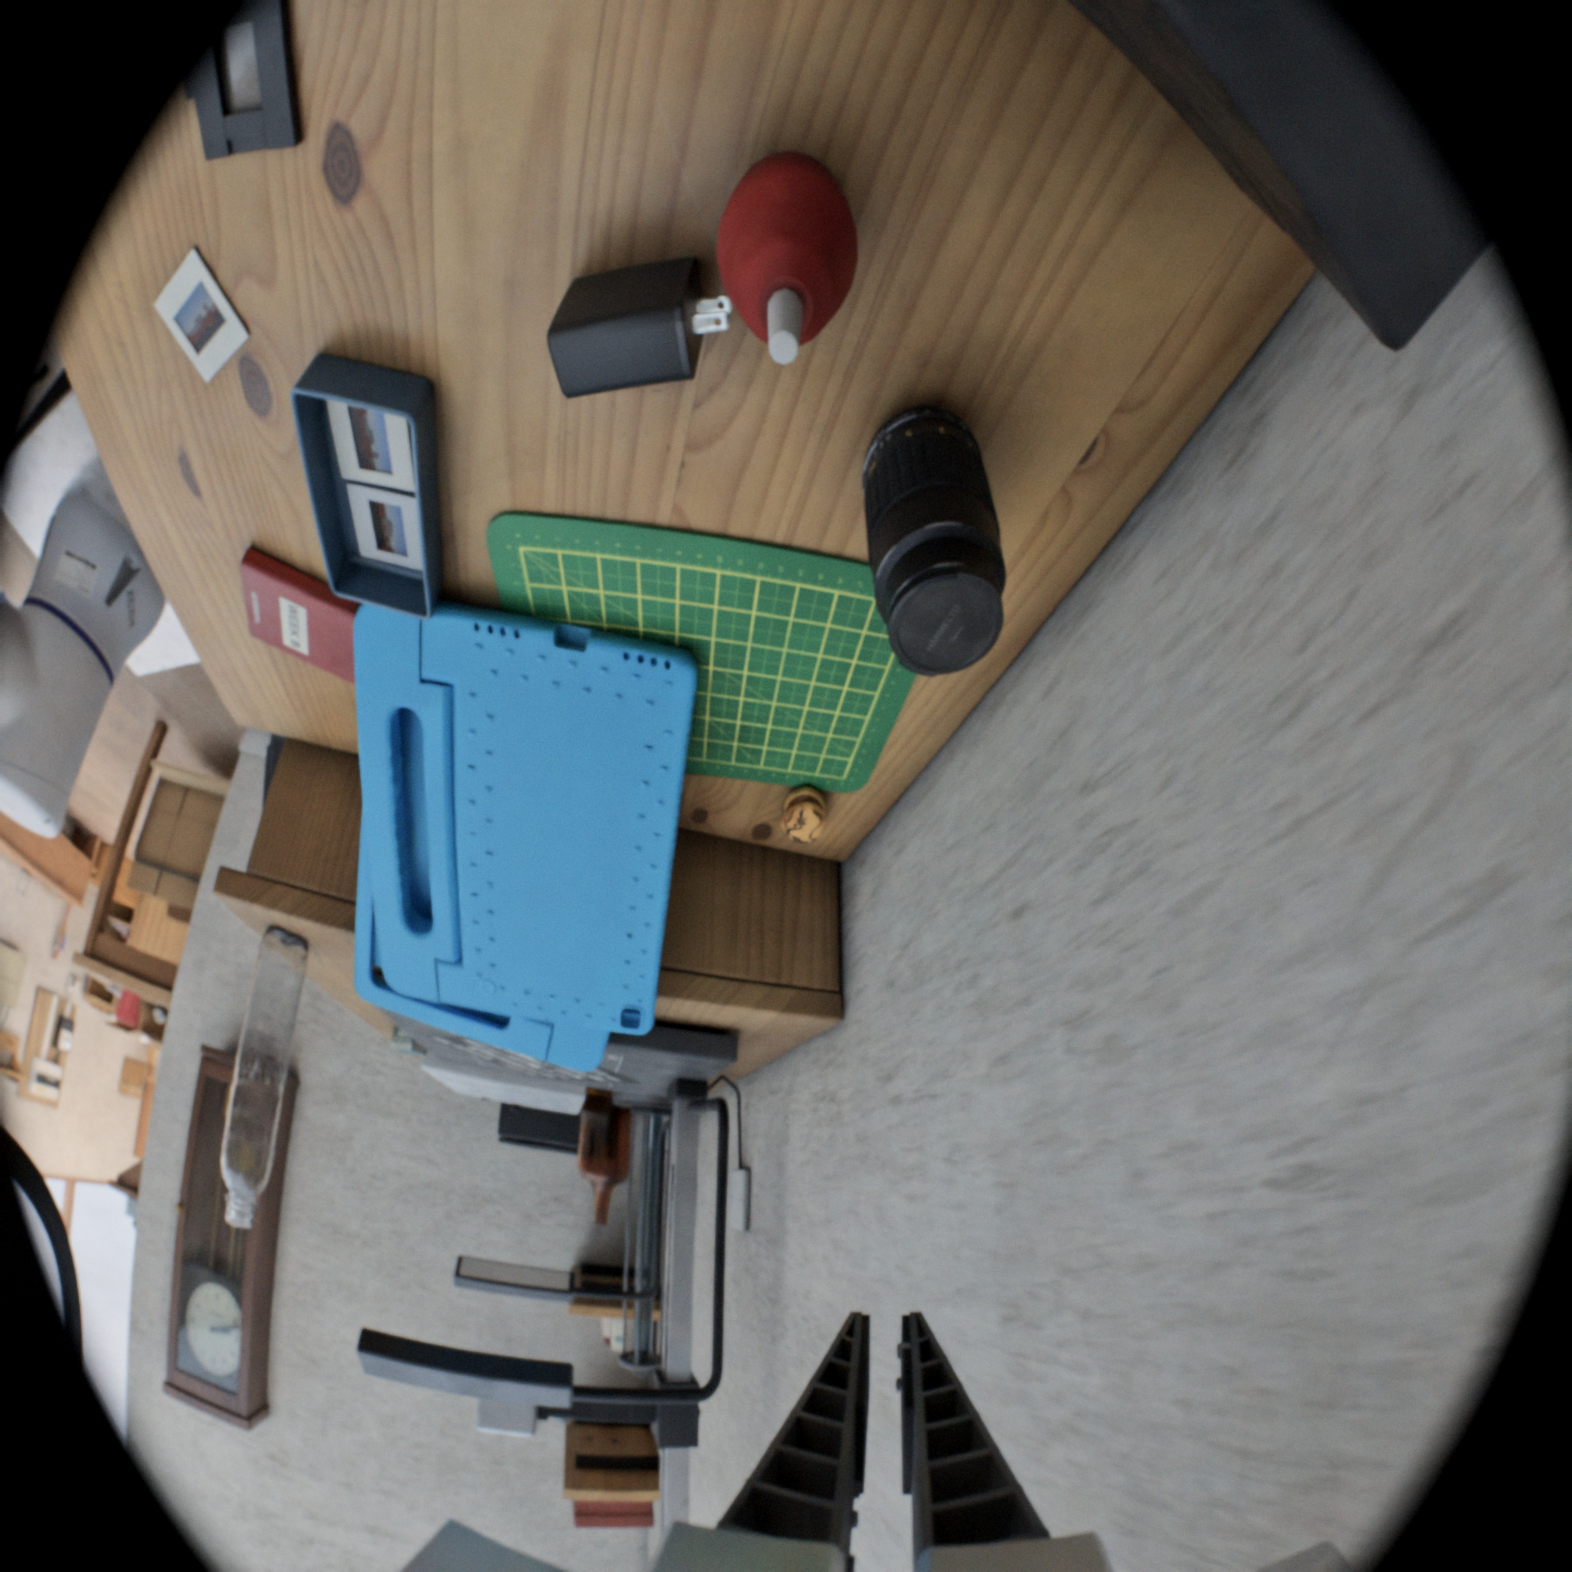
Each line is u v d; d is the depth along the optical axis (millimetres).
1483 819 121
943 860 473
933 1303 383
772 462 295
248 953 1506
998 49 149
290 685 418
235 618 351
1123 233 192
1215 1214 203
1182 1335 201
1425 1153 124
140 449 226
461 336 231
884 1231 467
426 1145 1562
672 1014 598
